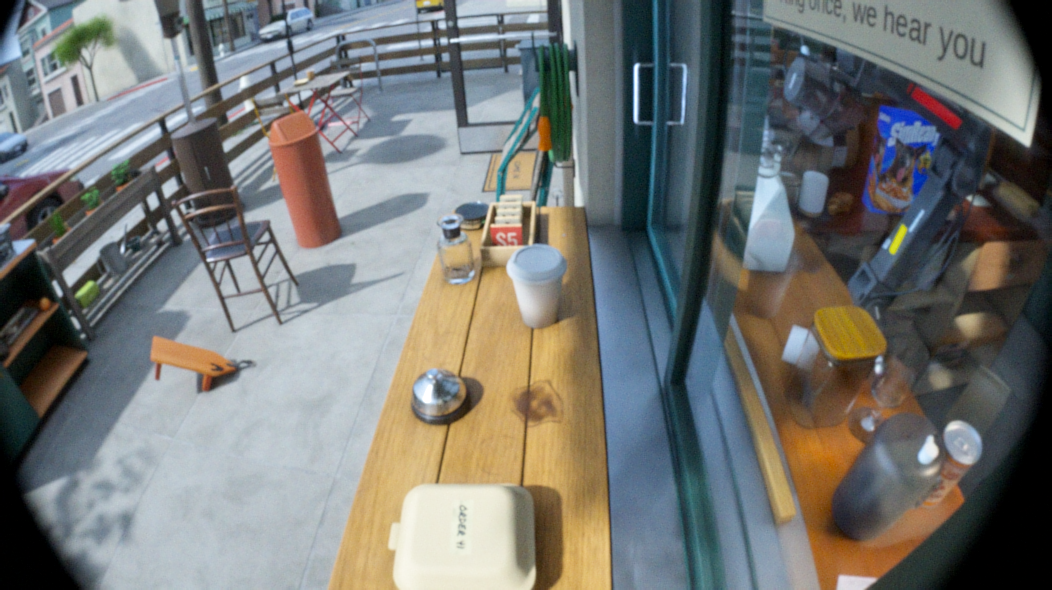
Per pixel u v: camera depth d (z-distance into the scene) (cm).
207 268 212.6
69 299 208.8
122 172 273.6
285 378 204.8
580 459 59.9
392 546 46.0
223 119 587.3
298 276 277.9
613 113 97.4
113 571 105.6
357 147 472.1
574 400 68.9
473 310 89.6
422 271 273.8
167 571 113.4
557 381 72.5
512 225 98.5
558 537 50.3
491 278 96.8
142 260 312.0
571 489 56.0
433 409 65.3
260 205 374.4
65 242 207.6
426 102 599.3
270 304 231.3
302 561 127.8
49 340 205.5
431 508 47.2
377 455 62.0
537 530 51.3
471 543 43.3
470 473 59.2
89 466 146.5
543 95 125.9
